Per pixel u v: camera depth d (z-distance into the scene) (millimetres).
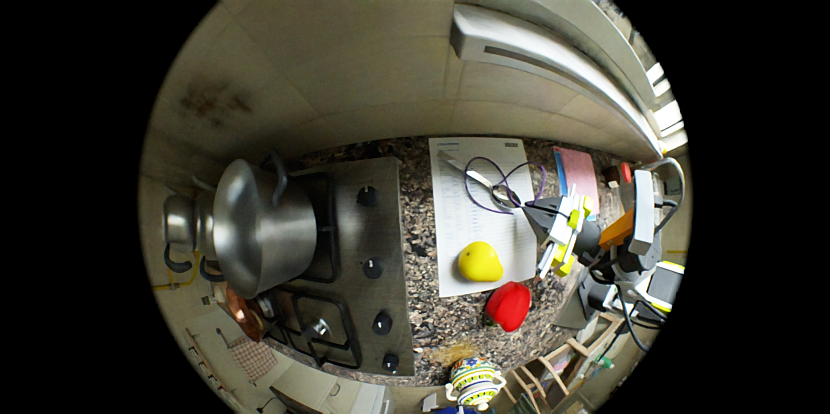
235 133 148
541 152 283
